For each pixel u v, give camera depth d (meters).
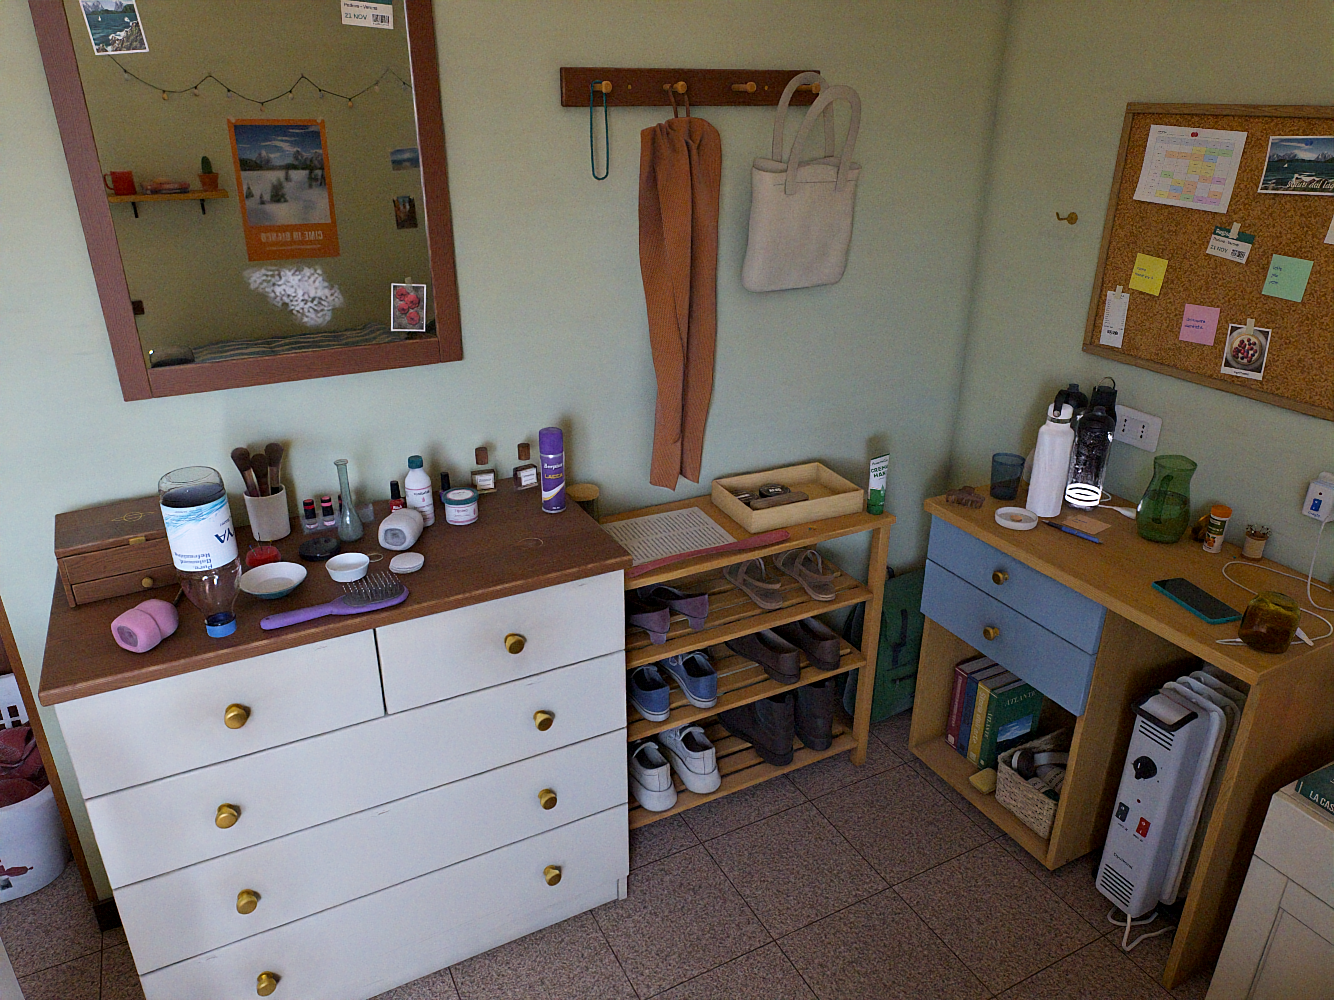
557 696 1.750
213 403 1.717
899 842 2.221
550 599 1.665
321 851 1.630
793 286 2.143
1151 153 1.967
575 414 2.073
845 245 2.136
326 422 1.825
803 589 2.277
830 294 2.280
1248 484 1.925
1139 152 1.991
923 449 2.621
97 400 1.628
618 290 2.014
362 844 1.665
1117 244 2.077
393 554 1.695
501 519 1.834
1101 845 2.171
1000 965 1.911
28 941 1.955
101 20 1.434
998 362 2.460
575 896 2.000
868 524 2.153
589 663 1.757
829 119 2.043
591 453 2.127
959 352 2.552
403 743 1.629
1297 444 1.824
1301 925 1.587
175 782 1.460
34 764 2.183
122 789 1.431
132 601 1.537
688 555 1.970
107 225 1.525
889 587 2.523
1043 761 2.305
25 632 1.708
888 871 2.139
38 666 1.739
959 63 2.215
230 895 1.577
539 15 1.740
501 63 1.739
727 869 2.142
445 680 1.623
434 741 1.658
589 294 1.986
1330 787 1.560
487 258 1.857
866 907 2.045
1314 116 1.678
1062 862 2.113
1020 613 2.017
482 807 1.761
